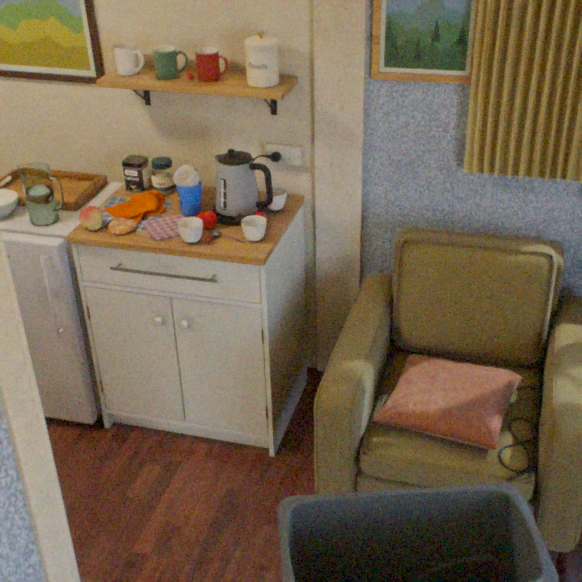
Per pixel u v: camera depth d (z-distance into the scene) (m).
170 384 3.132
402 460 2.548
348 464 2.627
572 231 2.926
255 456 3.182
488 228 3.004
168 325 2.988
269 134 3.052
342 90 2.870
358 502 1.791
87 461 3.188
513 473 2.481
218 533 2.866
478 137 2.792
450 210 3.008
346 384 2.562
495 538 1.855
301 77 2.910
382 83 2.841
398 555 1.881
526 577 1.728
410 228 2.995
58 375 3.212
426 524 1.837
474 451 2.553
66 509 2.984
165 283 2.895
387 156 2.968
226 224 2.916
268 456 3.180
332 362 2.674
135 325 3.031
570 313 2.862
